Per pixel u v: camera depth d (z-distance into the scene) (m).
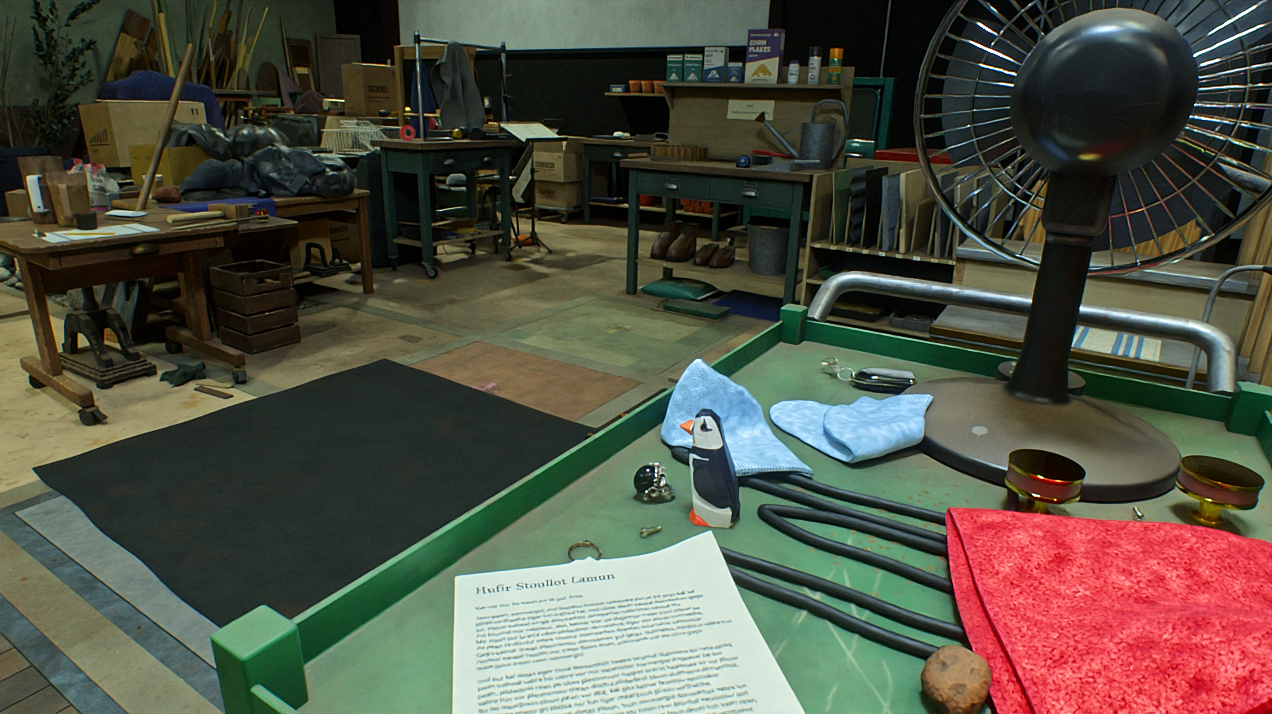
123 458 2.212
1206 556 0.372
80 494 1.999
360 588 0.347
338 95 8.817
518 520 0.446
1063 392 0.555
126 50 6.891
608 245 5.935
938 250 3.365
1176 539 0.386
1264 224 1.826
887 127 5.433
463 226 5.167
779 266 4.007
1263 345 1.662
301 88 8.482
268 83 8.223
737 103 4.267
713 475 0.437
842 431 0.542
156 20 6.601
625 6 6.776
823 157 3.903
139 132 5.555
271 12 8.128
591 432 2.501
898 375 0.673
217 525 1.888
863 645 0.351
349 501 2.025
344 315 3.791
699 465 0.438
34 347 3.169
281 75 8.265
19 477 2.094
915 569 0.400
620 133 6.963
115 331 2.853
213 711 1.319
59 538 1.814
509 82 7.751
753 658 0.339
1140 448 0.523
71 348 2.888
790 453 0.531
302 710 0.302
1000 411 0.555
